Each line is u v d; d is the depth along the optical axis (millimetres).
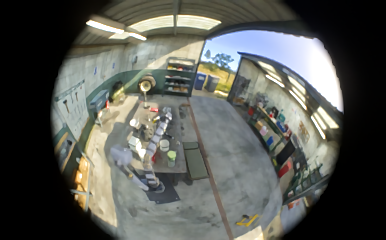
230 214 725
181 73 3515
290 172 1300
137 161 689
